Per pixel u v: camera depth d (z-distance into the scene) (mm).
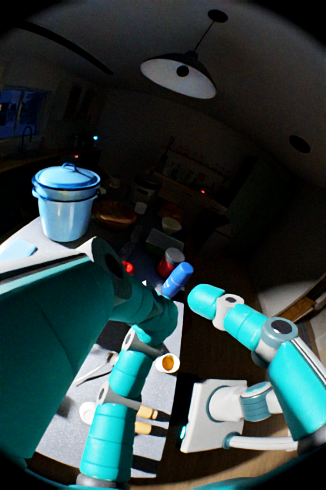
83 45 402
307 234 1688
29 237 545
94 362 328
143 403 270
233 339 1524
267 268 2479
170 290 583
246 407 192
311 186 1682
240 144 2290
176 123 2322
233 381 390
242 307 76
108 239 760
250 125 1500
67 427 128
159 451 129
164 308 78
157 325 74
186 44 391
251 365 1246
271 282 2231
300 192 1987
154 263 757
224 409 245
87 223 674
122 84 1660
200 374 1083
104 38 348
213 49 362
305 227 1762
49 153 1591
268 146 1809
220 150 2476
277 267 2217
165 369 358
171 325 80
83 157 2376
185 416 283
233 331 70
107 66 953
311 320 2375
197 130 2333
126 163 2987
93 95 1702
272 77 355
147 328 74
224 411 239
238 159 2488
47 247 559
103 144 2769
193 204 2706
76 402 207
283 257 2143
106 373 315
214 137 2345
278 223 2530
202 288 106
